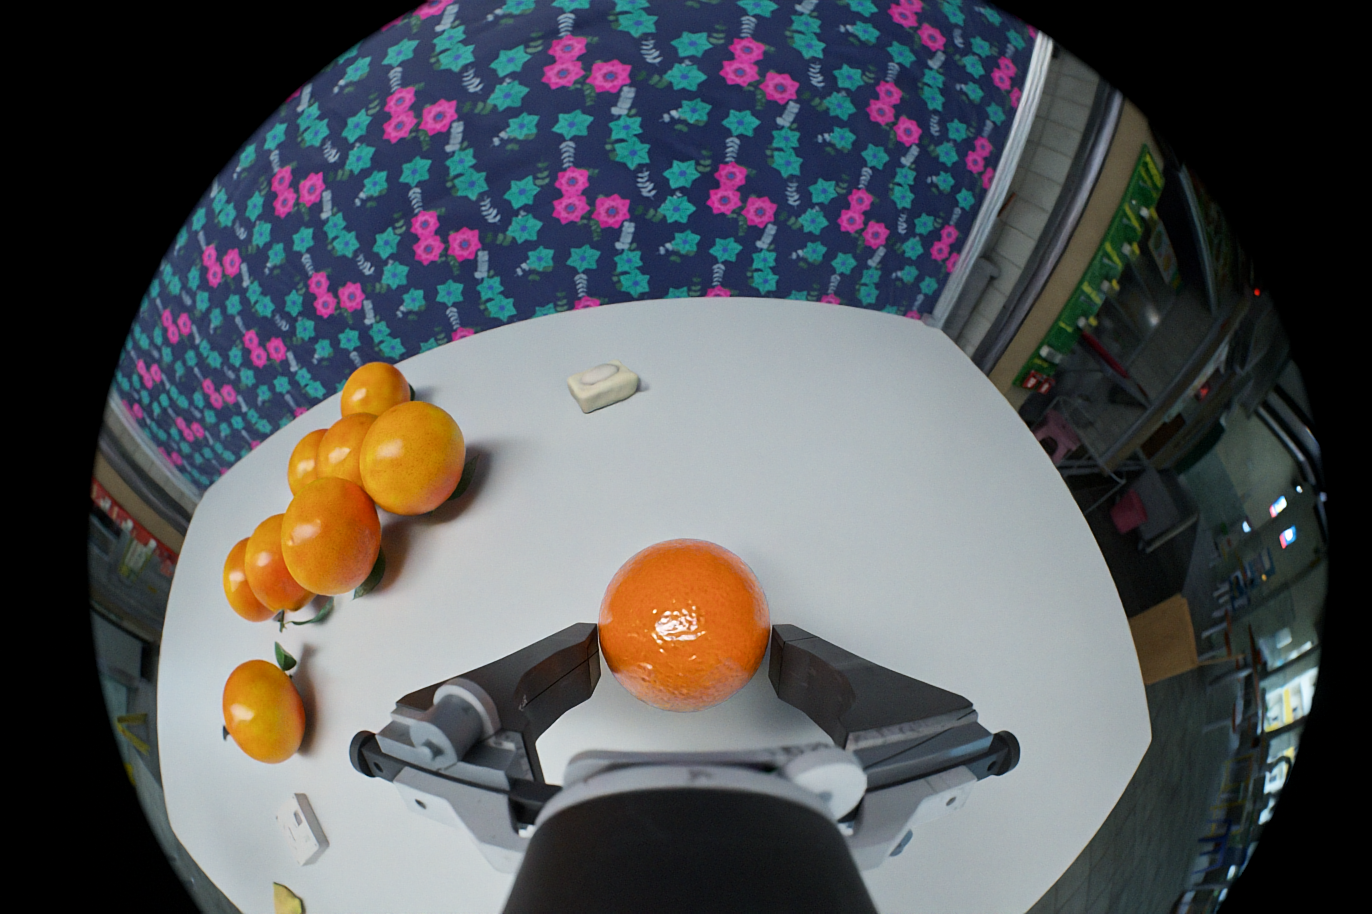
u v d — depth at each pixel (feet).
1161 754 2.095
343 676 0.493
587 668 0.413
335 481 0.423
